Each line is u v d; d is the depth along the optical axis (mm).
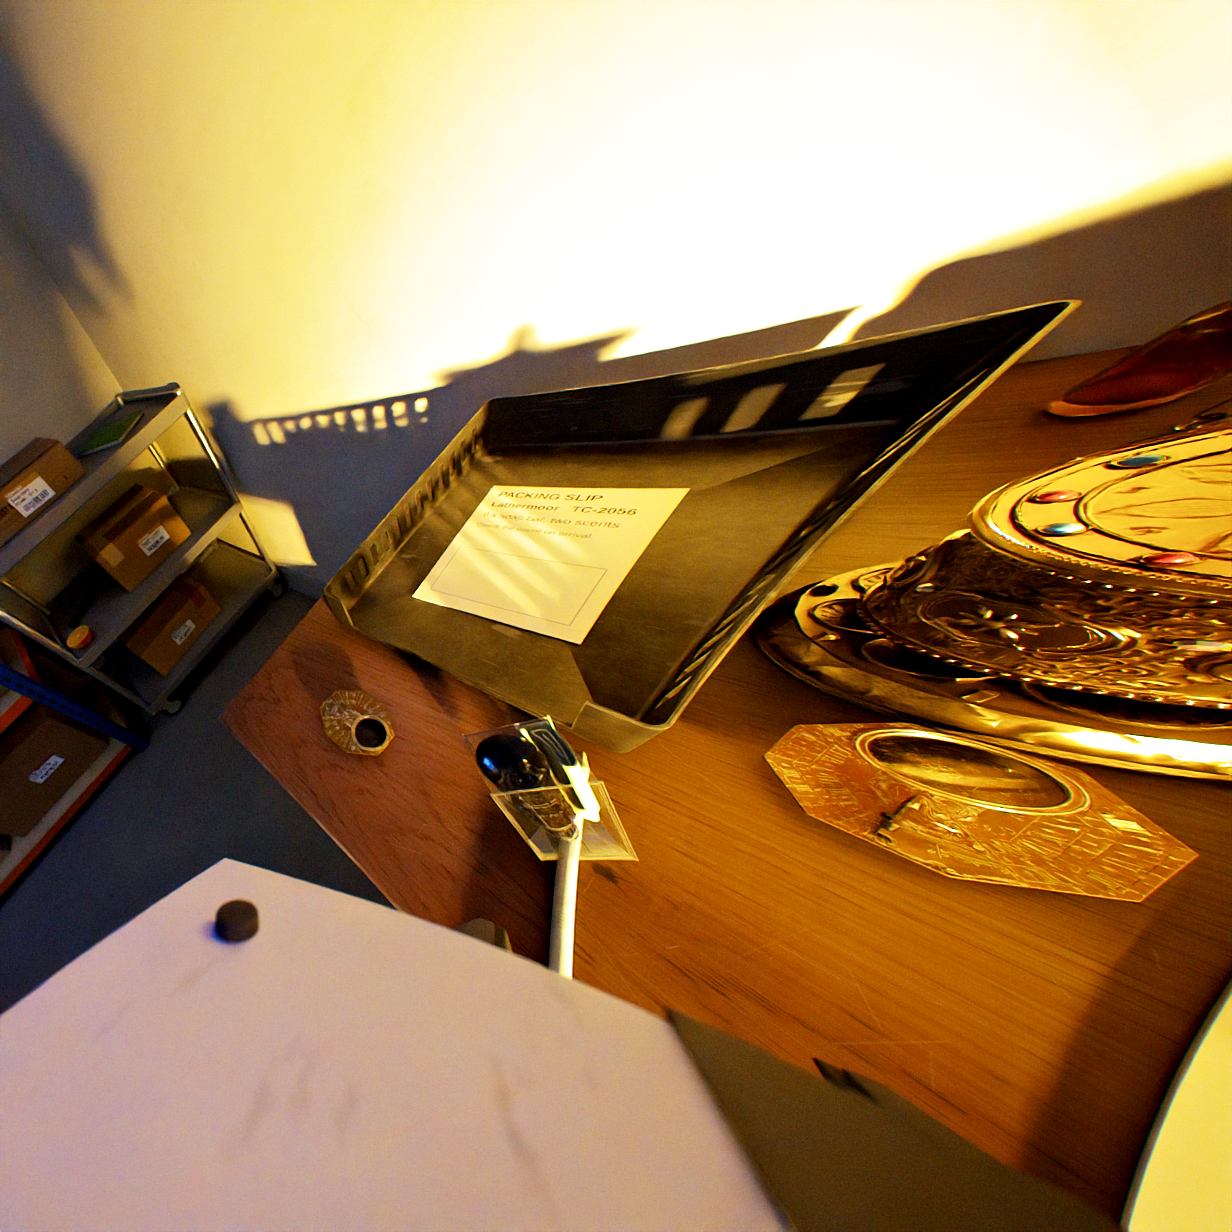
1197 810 222
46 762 1225
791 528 317
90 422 1267
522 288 427
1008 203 310
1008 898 217
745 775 254
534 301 428
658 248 368
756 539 321
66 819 1293
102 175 715
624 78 336
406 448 656
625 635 312
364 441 708
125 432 1016
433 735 329
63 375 1177
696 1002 220
